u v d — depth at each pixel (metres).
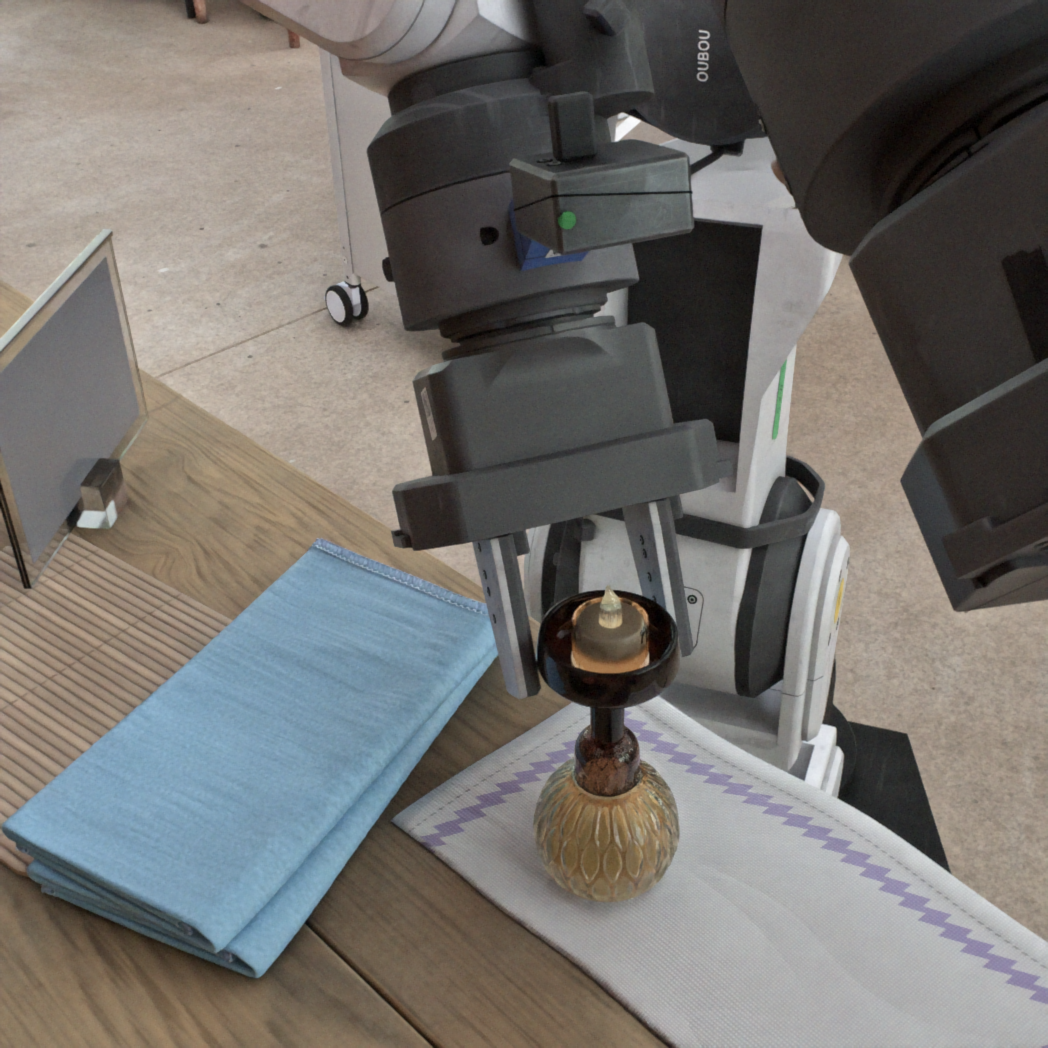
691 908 0.559
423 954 0.547
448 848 0.589
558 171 0.396
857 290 2.665
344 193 2.443
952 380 0.218
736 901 0.561
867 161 0.243
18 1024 0.527
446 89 0.487
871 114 0.228
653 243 0.815
